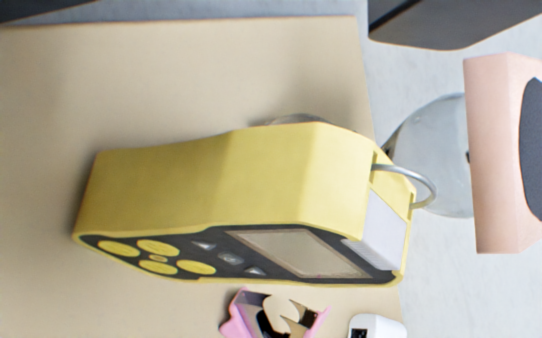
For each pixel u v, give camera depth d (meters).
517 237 0.281
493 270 0.499
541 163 0.313
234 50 0.356
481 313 0.516
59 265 0.264
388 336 0.468
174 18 0.537
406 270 0.530
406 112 0.485
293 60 0.403
